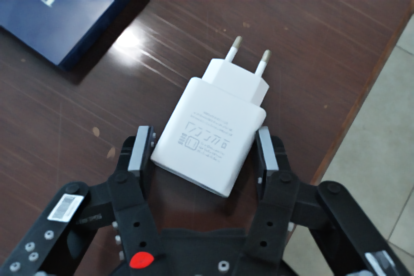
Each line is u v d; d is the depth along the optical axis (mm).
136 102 208
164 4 219
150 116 207
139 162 161
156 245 118
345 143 1171
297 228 1115
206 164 176
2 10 191
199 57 215
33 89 205
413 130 1194
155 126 206
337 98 217
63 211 136
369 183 1154
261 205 133
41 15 192
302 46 221
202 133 179
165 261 111
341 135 217
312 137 212
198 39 217
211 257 122
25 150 199
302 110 214
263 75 216
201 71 214
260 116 183
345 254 132
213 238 128
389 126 1191
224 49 217
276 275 117
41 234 128
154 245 118
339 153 1164
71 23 193
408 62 1233
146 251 116
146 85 210
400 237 1133
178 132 178
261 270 108
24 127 201
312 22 224
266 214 129
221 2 222
